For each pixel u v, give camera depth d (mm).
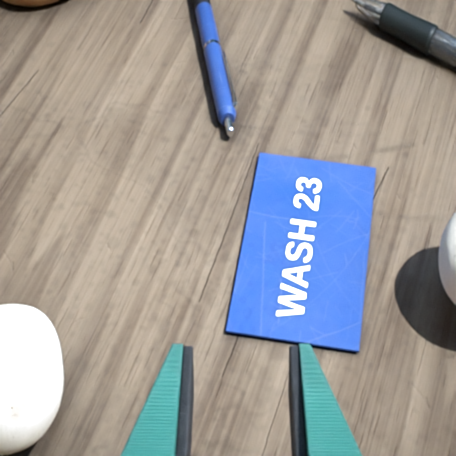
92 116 586
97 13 642
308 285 508
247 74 607
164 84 602
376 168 560
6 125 582
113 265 520
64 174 558
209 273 516
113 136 576
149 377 479
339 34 629
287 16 640
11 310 446
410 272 516
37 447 457
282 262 517
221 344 490
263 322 494
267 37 628
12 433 425
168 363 210
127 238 530
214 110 589
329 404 199
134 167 561
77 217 539
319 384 204
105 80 604
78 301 506
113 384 477
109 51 620
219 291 509
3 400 423
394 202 545
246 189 551
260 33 630
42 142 573
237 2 649
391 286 511
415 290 509
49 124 582
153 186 553
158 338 492
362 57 616
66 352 488
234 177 556
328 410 197
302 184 549
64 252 525
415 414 466
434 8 644
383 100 593
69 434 461
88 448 456
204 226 535
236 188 551
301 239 526
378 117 584
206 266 519
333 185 549
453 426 462
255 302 502
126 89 600
